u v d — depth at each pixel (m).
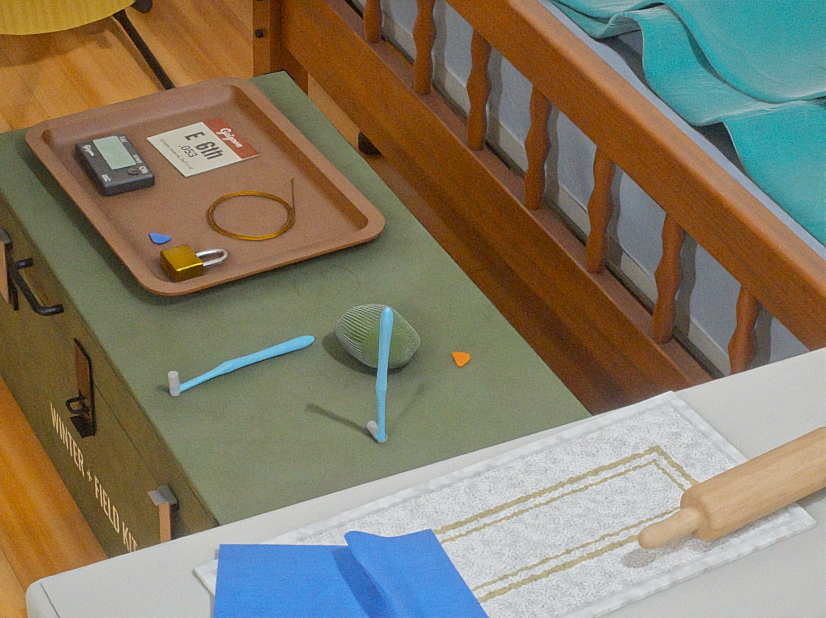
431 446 2.442
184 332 2.587
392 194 2.823
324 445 2.438
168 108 2.940
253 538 1.725
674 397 1.870
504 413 2.490
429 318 2.623
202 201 2.791
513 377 2.541
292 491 2.377
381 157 3.537
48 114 3.605
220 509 2.351
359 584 1.681
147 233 2.734
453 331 2.605
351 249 2.726
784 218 2.501
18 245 2.789
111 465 2.650
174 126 2.925
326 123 2.948
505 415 2.488
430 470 1.794
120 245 2.673
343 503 1.760
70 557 2.800
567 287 2.764
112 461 2.642
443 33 3.033
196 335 2.583
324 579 1.684
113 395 2.570
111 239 2.683
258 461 2.413
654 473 1.794
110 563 1.698
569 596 1.680
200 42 3.798
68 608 1.659
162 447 2.448
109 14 3.578
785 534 1.742
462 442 2.449
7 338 2.957
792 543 1.740
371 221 2.729
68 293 2.641
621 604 1.677
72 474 2.825
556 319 2.811
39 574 2.774
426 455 2.430
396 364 2.518
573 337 2.782
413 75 3.019
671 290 2.564
